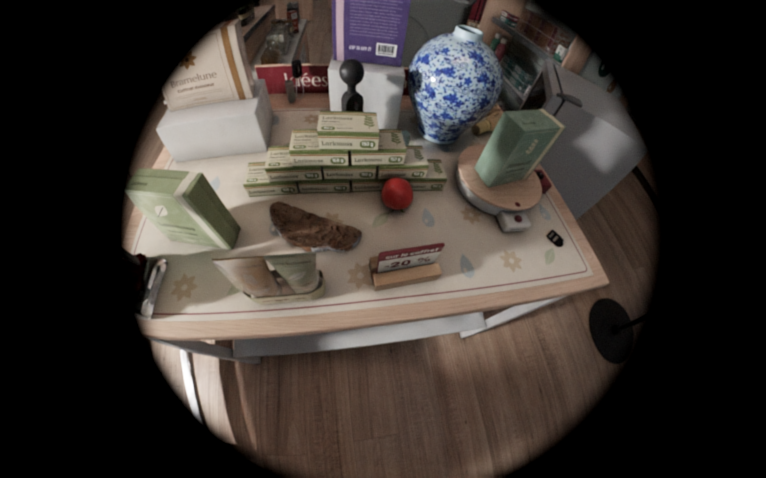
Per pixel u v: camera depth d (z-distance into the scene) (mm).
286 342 757
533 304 629
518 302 403
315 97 667
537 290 418
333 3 378
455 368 1024
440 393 962
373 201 482
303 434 818
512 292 411
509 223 460
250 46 1250
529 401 970
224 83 422
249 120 447
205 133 442
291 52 1414
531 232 491
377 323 357
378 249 424
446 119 506
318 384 926
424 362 1025
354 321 353
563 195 1026
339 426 852
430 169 503
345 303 365
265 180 432
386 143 419
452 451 841
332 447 807
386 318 361
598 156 827
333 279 384
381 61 475
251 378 898
